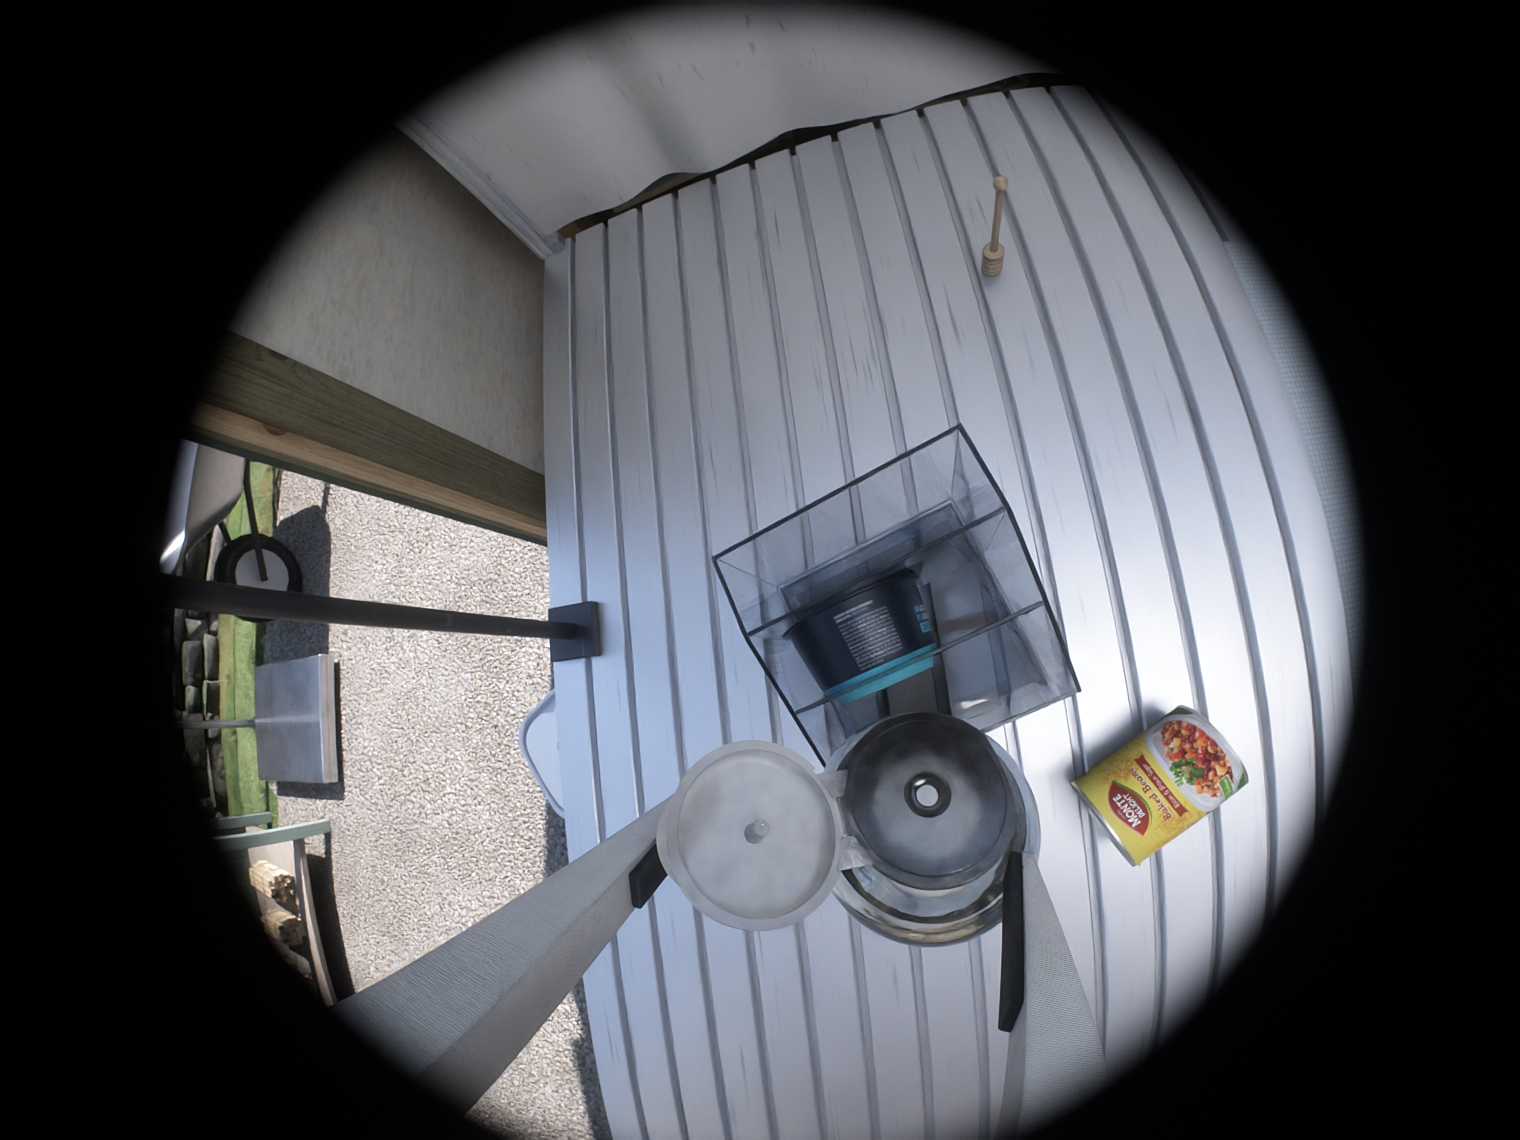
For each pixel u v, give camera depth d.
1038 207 0.469
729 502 0.534
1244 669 0.376
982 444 0.463
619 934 0.516
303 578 1.879
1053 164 0.468
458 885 1.466
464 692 1.533
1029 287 0.465
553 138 0.528
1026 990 0.064
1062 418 0.444
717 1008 0.476
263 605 0.271
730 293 0.565
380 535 1.744
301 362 0.426
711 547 0.548
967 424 0.470
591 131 0.531
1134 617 0.409
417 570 1.659
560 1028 1.308
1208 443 0.403
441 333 0.601
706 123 0.534
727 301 0.579
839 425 0.520
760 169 0.575
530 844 1.399
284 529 1.970
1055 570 0.433
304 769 1.643
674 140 0.558
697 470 0.555
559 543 0.595
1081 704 0.414
